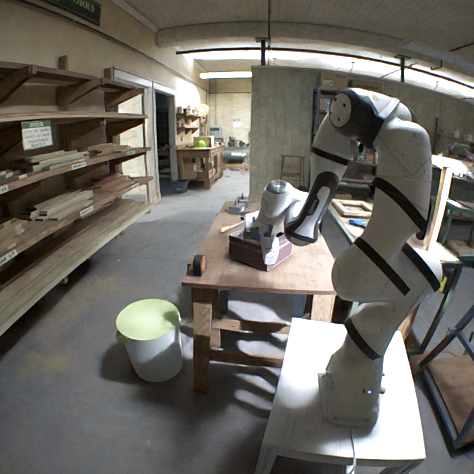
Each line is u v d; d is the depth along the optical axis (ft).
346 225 4.541
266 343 5.339
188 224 12.013
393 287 1.408
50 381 3.956
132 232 11.111
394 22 8.506
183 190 17.693
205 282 3.136
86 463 2.664
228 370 4.670
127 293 6.936
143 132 13.368
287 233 2.440
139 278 7.682
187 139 20.334
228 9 9.778
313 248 4.019
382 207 1.399
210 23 11.467
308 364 2.213
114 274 7.843
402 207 1.283
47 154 5.566
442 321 5.437
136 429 3.385
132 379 4.334
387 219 1.372
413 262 1.406
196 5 9.232
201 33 11.759
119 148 8.432
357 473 2.596
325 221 12.553
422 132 1.187
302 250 3.953
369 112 1.315
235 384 4.362
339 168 1.990
